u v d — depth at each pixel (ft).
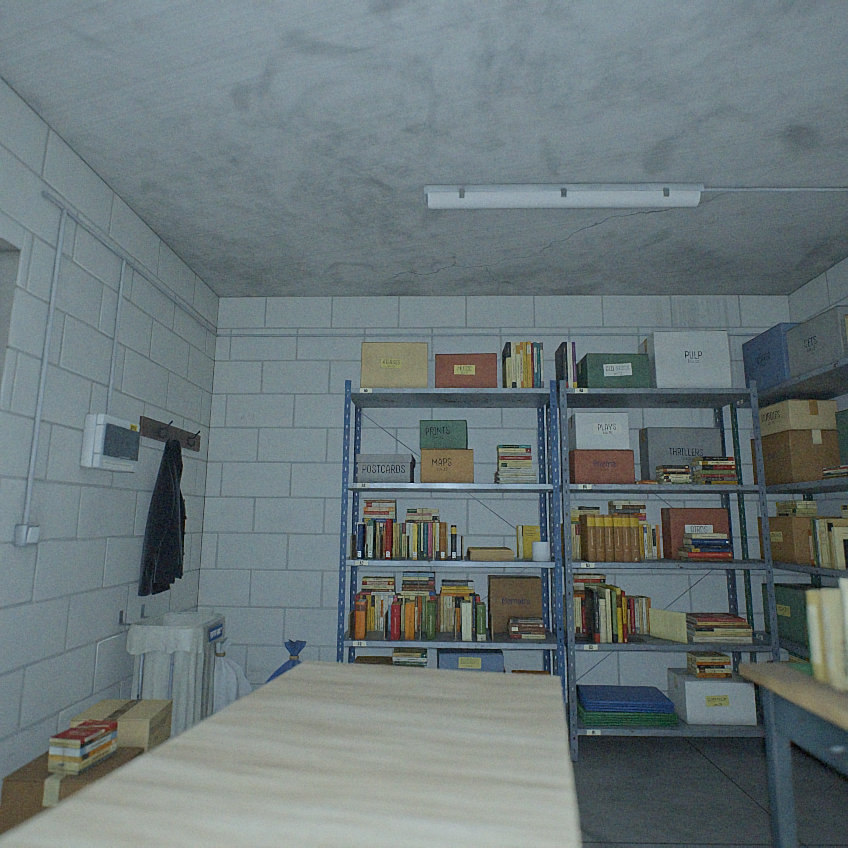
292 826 2.755
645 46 5.873
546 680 5.346
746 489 10.167
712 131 7.153
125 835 2.647
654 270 11.180
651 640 10.123
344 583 10.118
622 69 6.184
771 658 11.059
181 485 10.885
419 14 5.530
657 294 12.364
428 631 10.062
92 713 7.329
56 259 7.227
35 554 6.929
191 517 11.326
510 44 5.875
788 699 4.314
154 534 9.268
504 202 8.335
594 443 10.690
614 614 9.957
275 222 9.495
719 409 11.849
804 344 9.679
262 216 9.307
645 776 8.963
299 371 12.357
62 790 6.056
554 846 2.601
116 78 6.358
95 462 7.772
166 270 10.253
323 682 5.221
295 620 11.484
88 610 7.989
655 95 6.559
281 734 3.944
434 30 5.714
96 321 8.167
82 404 7.854
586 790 8.491
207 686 9.038
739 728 9.609
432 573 10.990
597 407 11.850
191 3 5.416
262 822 2.787
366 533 11.169
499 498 11.761
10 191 6.489
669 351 10.852
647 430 11.263
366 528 11.169
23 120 6.679
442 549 10.258
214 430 12.201
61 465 7.416
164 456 9.674
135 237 9.198
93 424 7.863
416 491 11.403
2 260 6.678
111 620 8.554
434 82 6.406
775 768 4.460
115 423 8.168
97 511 8.204
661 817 7.704
